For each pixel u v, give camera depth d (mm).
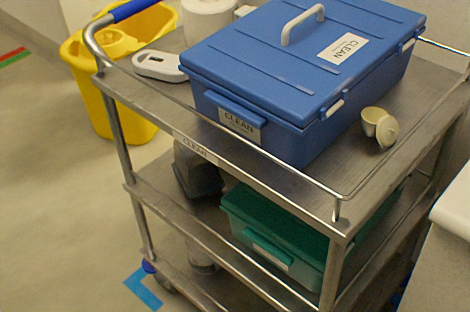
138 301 1555
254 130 769
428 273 782
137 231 1751
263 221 944
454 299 774
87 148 2068
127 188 1187
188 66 790
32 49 2632
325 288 803
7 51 2629
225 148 812
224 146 815
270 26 844
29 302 1564
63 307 1548
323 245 900
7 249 1713
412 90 906
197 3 963
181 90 928
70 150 2062
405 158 782
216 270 1367
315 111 685
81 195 1881
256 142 786
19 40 2701
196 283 1353
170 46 1039
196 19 954
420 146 801
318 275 910
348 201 723
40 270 1648
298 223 935
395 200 1102
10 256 1692
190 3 964
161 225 1767
